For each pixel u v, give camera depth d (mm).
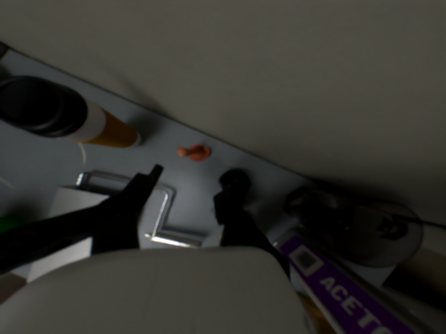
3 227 177
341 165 115
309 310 79
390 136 62
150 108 202
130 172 198
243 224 83
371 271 202
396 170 87
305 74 50
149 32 62
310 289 122
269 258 62
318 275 126
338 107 59
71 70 181
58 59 158
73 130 103
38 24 98
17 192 198
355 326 88
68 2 65
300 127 85
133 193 63
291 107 71
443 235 203
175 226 200
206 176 199
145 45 72
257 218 200
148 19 56
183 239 178
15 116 92
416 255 576
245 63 57
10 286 781
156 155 198
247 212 164
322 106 62
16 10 92
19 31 126
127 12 57
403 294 343
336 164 117
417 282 533
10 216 197
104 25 70
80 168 198
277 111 79
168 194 181
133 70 106
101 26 72
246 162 199
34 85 92
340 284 111
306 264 142
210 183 199
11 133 197
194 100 112
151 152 198
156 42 66
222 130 159
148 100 166
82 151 197
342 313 97
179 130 198
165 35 60
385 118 54
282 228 201
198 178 199
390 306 87
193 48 60
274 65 52
